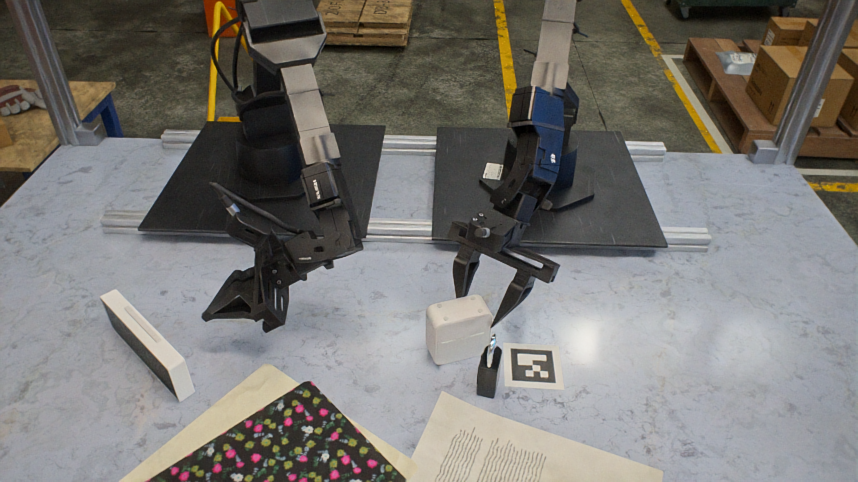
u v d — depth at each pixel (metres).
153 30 4.406
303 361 0.888
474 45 4.204
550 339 0.921
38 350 0.903
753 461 0.767
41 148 2.396
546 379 0.863
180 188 1.160
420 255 1.070
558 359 0.891
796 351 0.904
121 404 0.830
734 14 4.686
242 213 0.764
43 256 1.065
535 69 0.838
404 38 4.153
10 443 0.784
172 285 1.010
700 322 0.949
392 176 1.261
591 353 0.900
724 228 1.130
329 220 0.803
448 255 1.070
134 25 4.481
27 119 2.576
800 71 1.210
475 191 1.155
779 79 2.975
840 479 0.748
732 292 1.000
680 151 3.135
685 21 4.568
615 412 0.822
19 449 0.777
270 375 0.865
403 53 4.096
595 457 0.770
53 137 2.461
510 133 1.155
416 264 1.051
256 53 0.815
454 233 0.866
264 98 1.070
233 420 0.810
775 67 3.018
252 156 1.121
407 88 3.689
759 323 0.947
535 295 0.994
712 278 1.026
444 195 1.145
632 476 0.750
